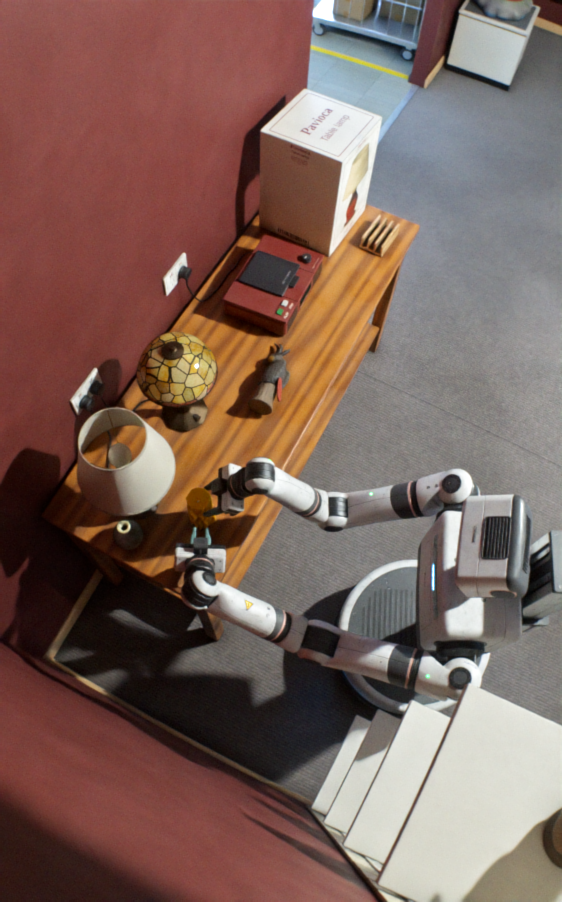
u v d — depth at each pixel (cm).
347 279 207.5
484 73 376.0
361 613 213.2
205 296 202.7
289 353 194.8
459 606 134.2
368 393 277.9
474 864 75.9
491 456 267.7
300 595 241.2
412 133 353.3
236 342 195.8
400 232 217.5
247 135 184.0
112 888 32.3
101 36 104.8
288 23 168.8
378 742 146.6
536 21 420.5
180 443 181.3
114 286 157.1
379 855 106.0
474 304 300.8
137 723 172.5
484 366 286.2
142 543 169.1
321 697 226.0
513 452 268.9
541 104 376.2
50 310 136.1
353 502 164.9
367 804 109.9
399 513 158.2
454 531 141.2
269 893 50.2
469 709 84.6
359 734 179.5
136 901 32.2
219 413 185.6
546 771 81.0
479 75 378.8
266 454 180.8
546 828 77.2
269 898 48.3
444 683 132.3
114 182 134.6
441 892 74.4
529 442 271.1
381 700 201.6
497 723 83.8
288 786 212.8
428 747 114.3
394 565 220.3
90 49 104.2
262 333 197.5
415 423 272.8
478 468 265.2
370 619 212.4
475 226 322.9
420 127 356.3
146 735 149.8
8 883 25.3
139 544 165.6
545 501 260.1
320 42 393.2
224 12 136.6
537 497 260.7
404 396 278.0
